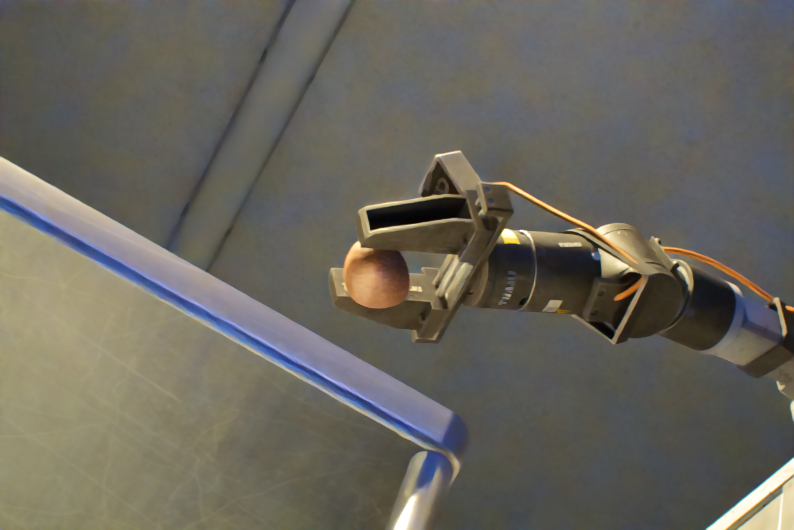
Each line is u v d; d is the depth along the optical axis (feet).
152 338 2.944
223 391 2.973
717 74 9.262
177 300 2.888
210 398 2.990
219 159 10.192
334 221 10.477
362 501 3.039
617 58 9.360
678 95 9.394
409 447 2.937
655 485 11.026
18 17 10.212
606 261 3.967
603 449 10.966
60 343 3.007
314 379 2.909
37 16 10.173
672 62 9.290
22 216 2.867
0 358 3.065
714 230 9.826
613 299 3.896
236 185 10.235
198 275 2.948
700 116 9.433
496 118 9.771
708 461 10.803
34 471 3.212
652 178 9.734
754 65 9.177
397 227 3.661
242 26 9.852
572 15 9.282
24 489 3.248
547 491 11.292
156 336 2.939
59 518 3.270
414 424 2.930
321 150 10.203
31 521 3.295
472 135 9.876
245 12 9.793
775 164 9.484
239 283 10.949
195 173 10.538
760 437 10.590
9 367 3.072
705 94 9.349
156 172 10.611
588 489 11.191
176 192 10.660
